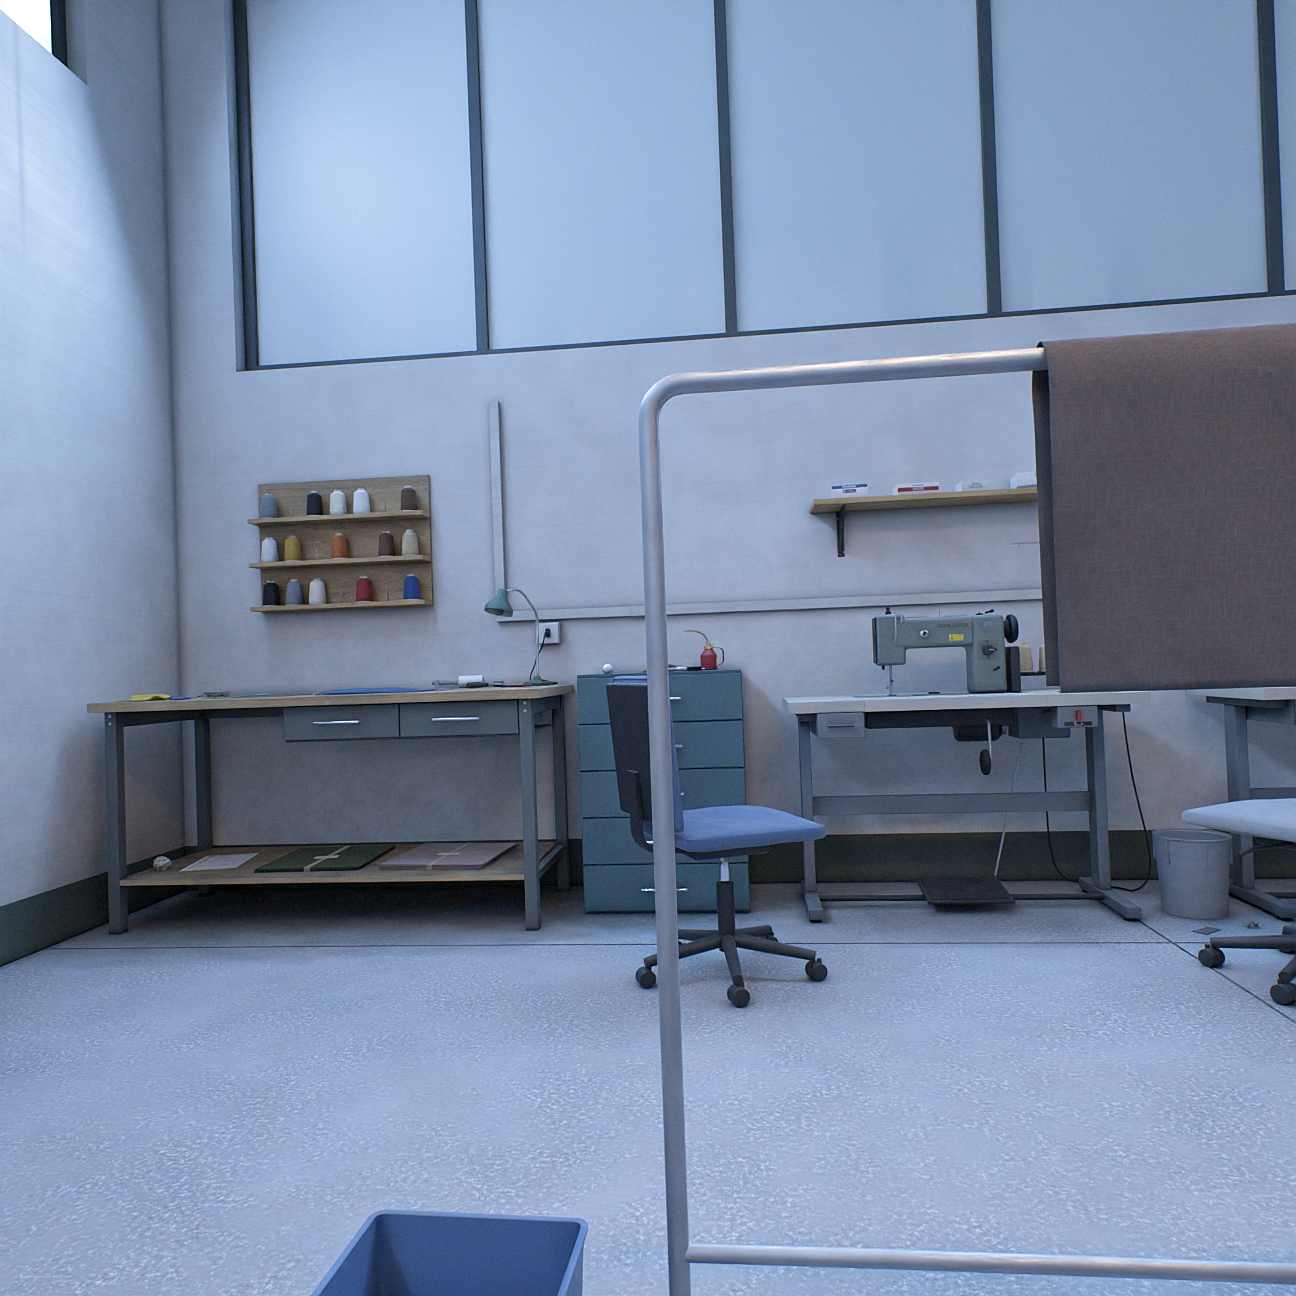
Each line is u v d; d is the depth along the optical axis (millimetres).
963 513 3890
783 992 2645
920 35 4043
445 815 4100
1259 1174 1665
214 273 4245
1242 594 1010
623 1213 1606
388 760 4130
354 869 3547
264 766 4188
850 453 3941
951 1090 2017
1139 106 3946
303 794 4168
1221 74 3914
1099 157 3959
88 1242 1586
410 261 4263
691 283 4130
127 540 3904
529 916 3365
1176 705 3794
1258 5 3892
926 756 3892
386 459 4150
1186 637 1014
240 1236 1584
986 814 3864
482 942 3240
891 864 3900
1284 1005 2435
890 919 3346
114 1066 2309
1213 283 3905
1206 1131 1816
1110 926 3174
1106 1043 2233
